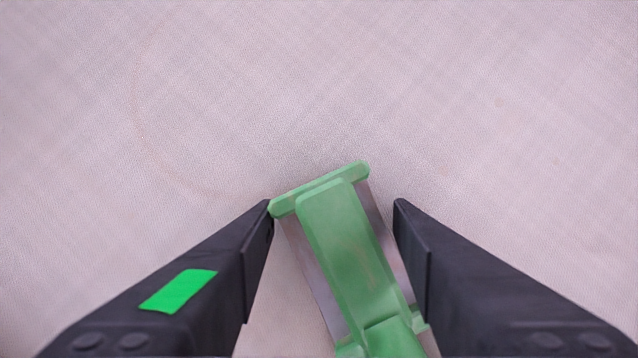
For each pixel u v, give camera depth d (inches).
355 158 7.88
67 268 7.61
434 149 7.87
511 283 3.79
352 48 8.33
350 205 6.51
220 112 8.14
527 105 8.00
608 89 8.02
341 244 6.49
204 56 8.39
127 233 7.71
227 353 4.19
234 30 8.48
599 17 8.32
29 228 7.78
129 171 7.95
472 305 3.48
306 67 8.28
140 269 7.57
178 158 7.97
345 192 6.51
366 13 8.48
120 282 7.53
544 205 7.61
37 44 8.54
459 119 7.98
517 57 8.20
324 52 8.33
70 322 7.42
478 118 7.97
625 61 8.12
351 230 6.50
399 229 6.66
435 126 7.96
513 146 7.84
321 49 8.35
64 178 7.95
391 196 7.71
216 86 8.25
